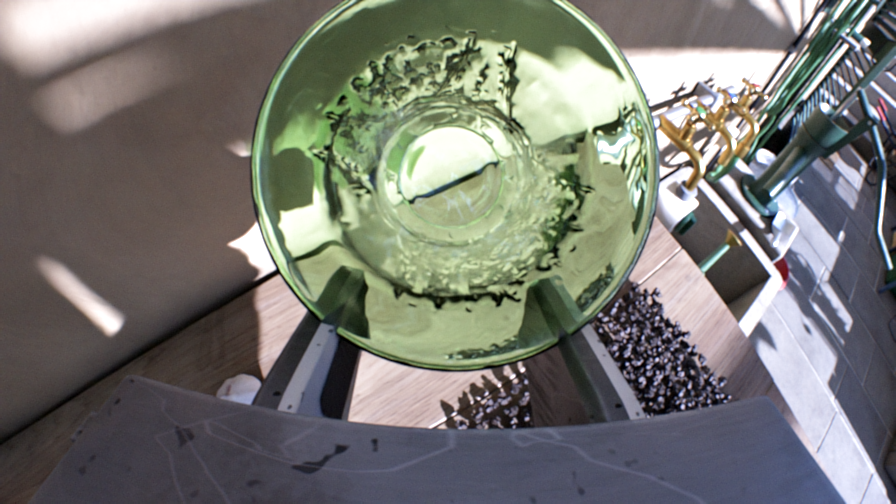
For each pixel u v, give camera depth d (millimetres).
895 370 1046
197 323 293
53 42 81
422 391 280
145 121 146
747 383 279
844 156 1931
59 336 192
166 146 167
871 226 1554
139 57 117
